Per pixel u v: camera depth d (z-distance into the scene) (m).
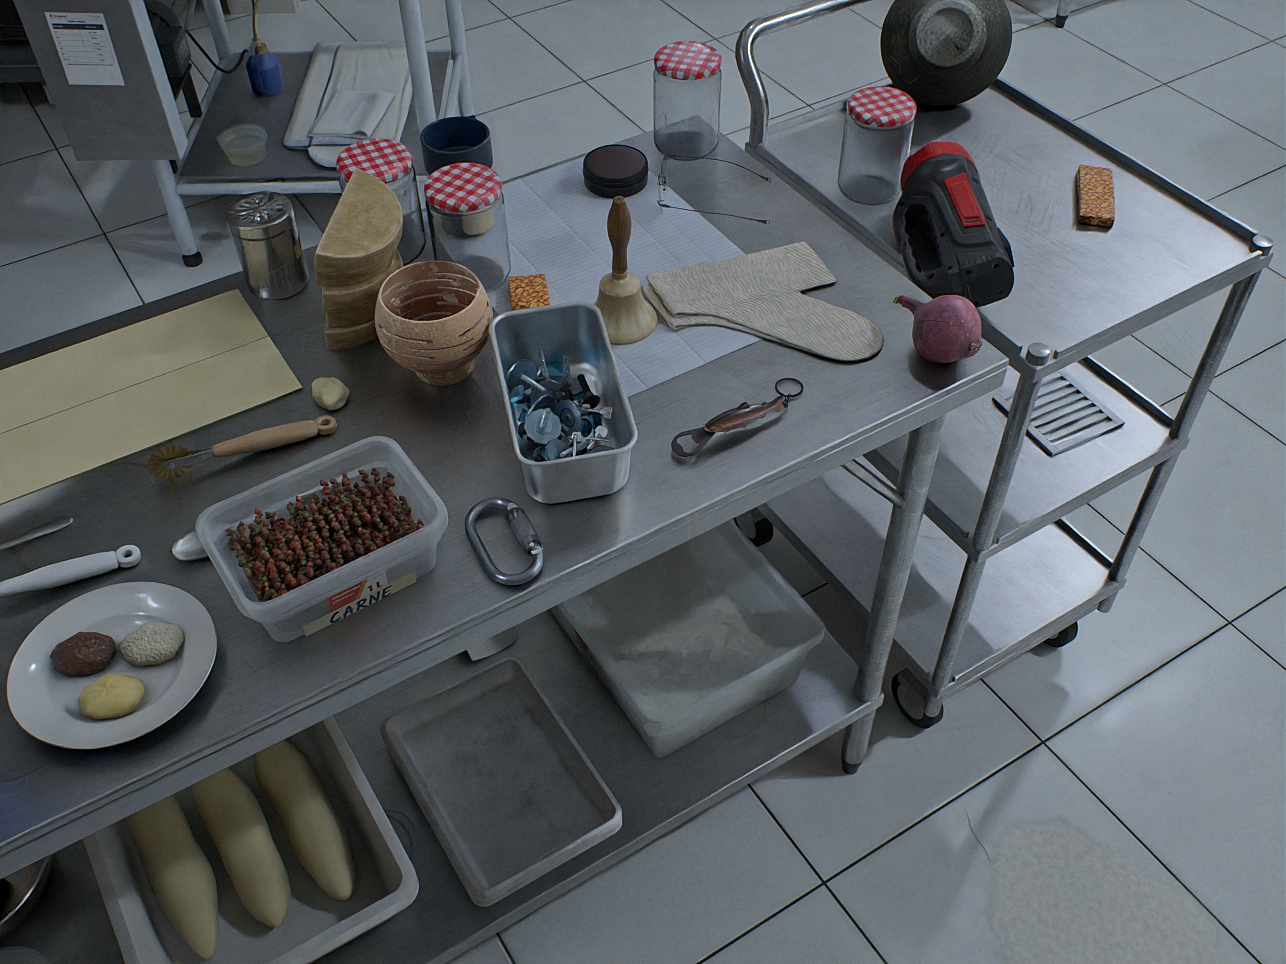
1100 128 3.275
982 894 1.825
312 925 1.570
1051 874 1.845
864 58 3.542
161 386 1.292
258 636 1.073
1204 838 1.884
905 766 1.972
